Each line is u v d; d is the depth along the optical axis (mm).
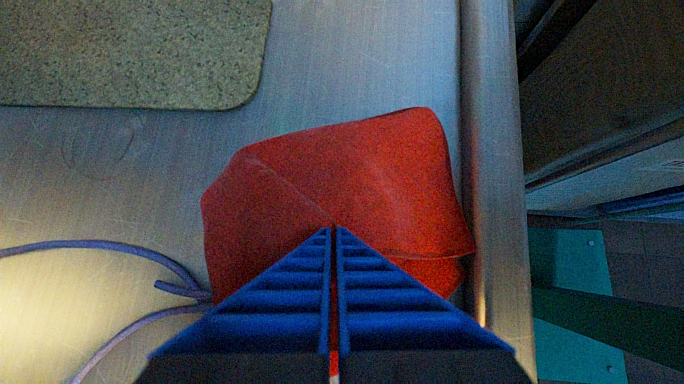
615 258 933
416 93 193
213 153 200
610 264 930
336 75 204
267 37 219
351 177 149
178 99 208
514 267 141
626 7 414
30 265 195
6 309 189
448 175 175
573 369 862
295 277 85
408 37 205
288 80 207
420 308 78
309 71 207
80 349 177
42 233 200
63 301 186
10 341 184
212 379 50
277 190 146
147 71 218
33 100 224
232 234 153
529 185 581
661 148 420
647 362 856
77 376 167
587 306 648
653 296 895
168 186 198
